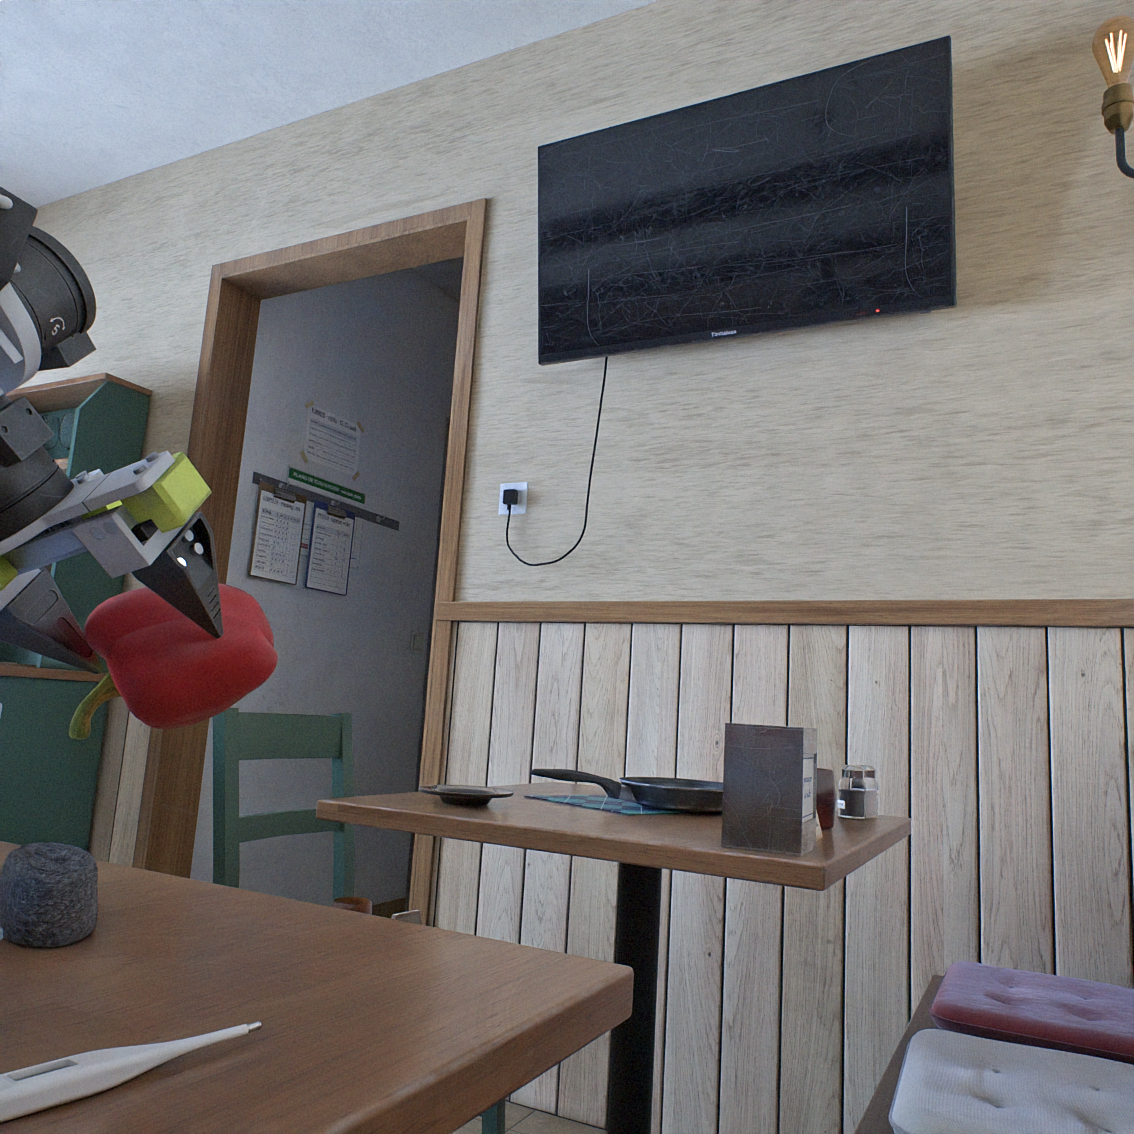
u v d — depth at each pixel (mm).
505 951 527
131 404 3011
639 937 1357
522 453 2362
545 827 1114
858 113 1937
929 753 1794
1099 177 1831
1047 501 1774
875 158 1918
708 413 2139
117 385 2966
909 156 1886
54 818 2747
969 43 2002
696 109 2109
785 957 1852
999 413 1842
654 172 2153
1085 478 1750
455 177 2636
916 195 1877
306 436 3374
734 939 1905
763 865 979
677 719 2047
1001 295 1880
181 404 3027
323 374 3463
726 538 2065
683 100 2320
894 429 1933
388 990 442
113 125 3090
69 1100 301
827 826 1271
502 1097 388
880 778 1828
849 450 1970
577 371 2328
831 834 1230
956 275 1929
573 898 2086
